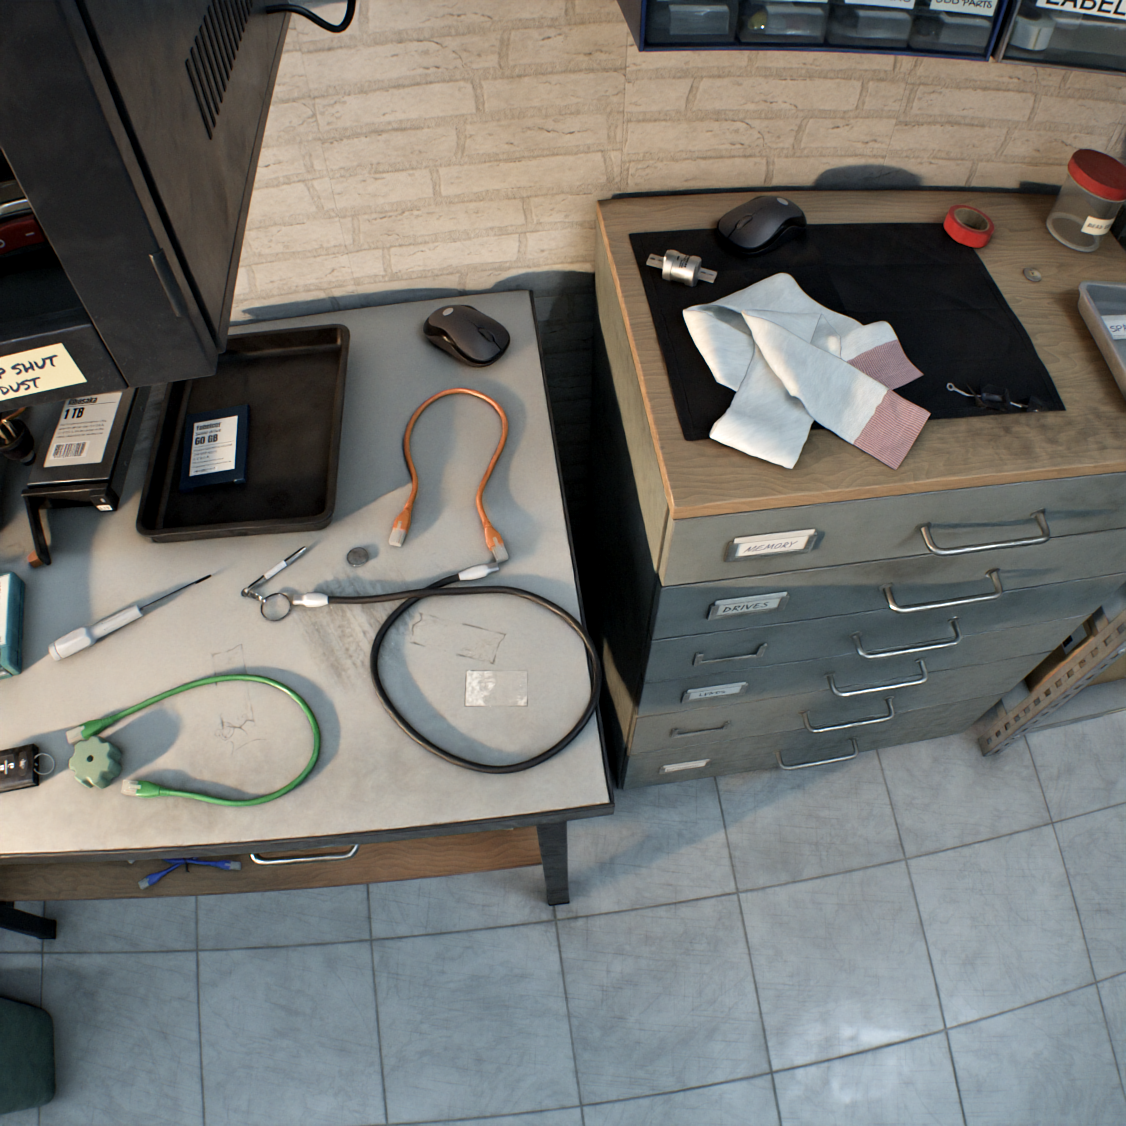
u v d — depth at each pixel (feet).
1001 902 4.392
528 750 2.324
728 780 4.793
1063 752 4.833
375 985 4.211
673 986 4.223
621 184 2.902
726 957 4.296
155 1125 3.766
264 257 2.940
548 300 3.340
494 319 3.139
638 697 3.460
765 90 2.619
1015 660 3.762
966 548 2.464
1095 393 2.485
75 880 3.810
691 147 2.796
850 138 2.812
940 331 2.578
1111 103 2.694
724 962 4.283
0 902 3.859
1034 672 4.548
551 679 2.429
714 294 2.649
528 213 2.962
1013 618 3.296
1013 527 2.610
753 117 2.709
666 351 2.507
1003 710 4.587
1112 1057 3.900
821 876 4.507
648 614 2.906
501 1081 3.973
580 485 4.462
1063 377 2.515
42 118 0.948
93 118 0.968
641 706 3.491
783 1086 3.944
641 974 4.257
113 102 0.998
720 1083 3.962
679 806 4.719
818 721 4.039
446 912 4.417
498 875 4.523
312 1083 3.936
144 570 2.600
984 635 3.405
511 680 2.427
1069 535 2.736
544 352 3.590
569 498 4.550
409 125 2.582
